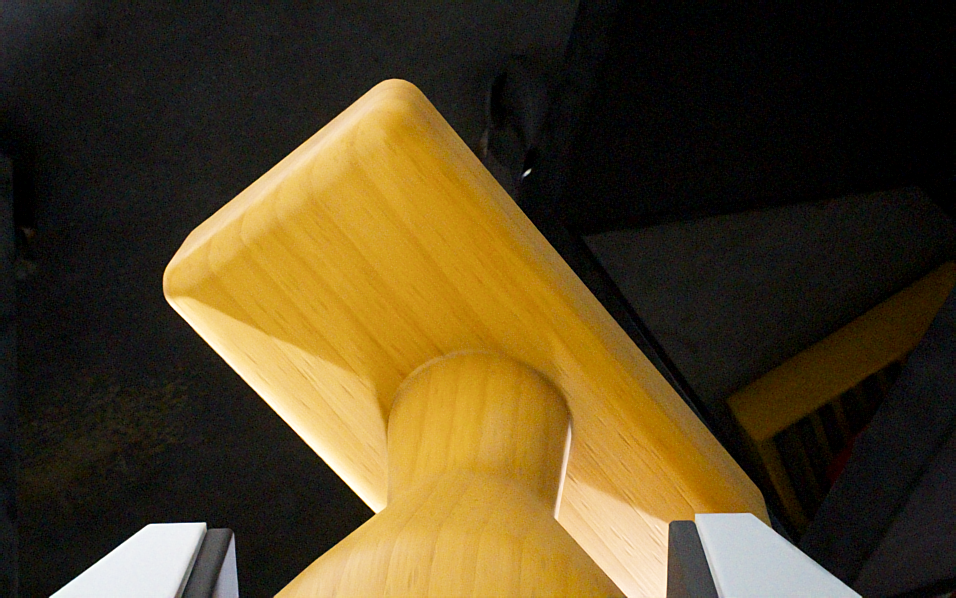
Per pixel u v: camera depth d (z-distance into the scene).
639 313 1.860
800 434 2.085
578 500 0.132
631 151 1.312
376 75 1.363
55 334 1.421
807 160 1.448
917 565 1.061
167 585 0.090
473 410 0.117
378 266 0.122
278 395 0.128
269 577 1.916
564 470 0.122
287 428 1.698
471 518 0.090
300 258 0.122
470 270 0.122
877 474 0.953
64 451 1.550
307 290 0.123
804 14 1.284
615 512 0.132
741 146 1.382
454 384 0.121
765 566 0.092
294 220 0.120
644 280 1.811
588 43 1.204
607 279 1.325
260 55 1.285
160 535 0.097
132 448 1.598
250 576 1.893
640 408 0.128
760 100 1.344
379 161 0.118
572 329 0.125
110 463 1.600
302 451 1.745
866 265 2.030
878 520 0.960
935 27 1.385
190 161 1.337
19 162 1.255
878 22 1.340
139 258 1.397
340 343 0.125
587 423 0.128
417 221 0.120
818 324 2.091
